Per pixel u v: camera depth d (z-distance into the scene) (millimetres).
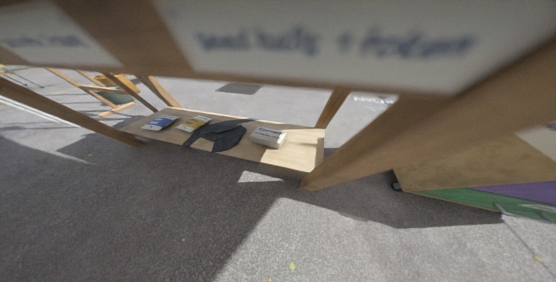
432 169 444
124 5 88
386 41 70
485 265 417
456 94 86
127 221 528
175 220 528
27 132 1017
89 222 527
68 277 408
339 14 66
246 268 419
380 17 63
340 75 93
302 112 1209
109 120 1142
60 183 666
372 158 177
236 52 98
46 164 764
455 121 95
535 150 268
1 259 443
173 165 747
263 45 88
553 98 69
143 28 100
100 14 99
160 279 403
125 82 1495
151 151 837
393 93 96
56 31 125
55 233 499
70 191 631
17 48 169
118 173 709
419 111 110
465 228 495
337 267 418
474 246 454
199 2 76
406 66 78
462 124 96
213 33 90
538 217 417
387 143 139
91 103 1424
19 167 749
